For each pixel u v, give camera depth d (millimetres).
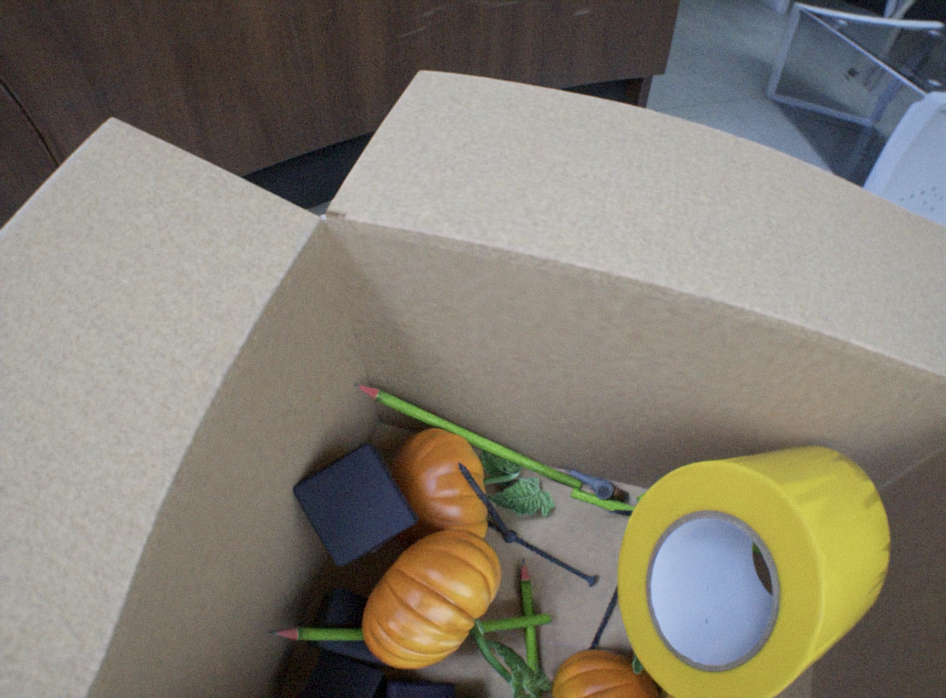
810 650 155
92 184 184
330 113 423
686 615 245
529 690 248
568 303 235
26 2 225
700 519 235
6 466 129
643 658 240
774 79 715
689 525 239
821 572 161
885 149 497
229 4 295
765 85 792
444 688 257
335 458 323
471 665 304
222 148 396
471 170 241
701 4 1079
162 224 194
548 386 297
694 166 246
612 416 305
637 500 372
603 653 267
